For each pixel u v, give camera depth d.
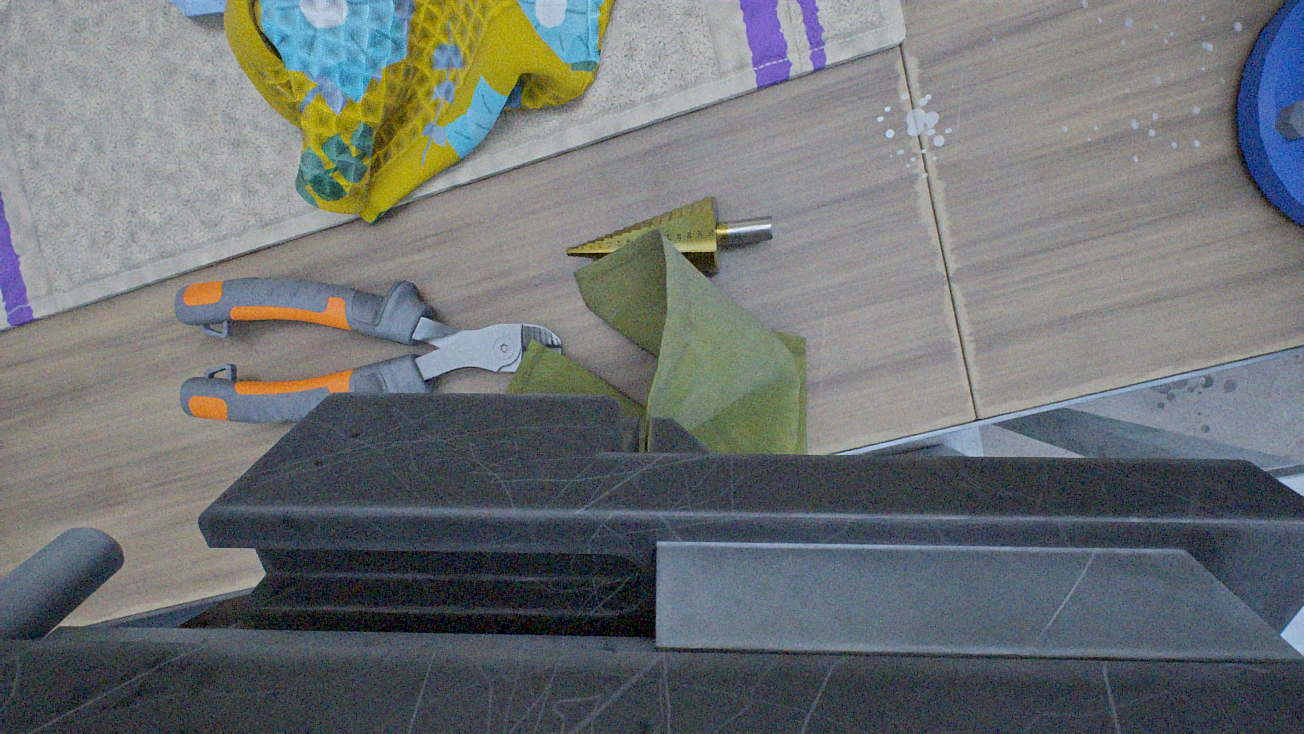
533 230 0.254
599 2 0.229
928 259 0.235
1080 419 0.584
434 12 0.226
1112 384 0.230
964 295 0.235
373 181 0.247
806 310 0.242
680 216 0.224
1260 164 0.213
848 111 0.235
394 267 0.262
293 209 0.261
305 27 0.201
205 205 0.266
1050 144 0.227
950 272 0.235
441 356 0.249
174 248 0.269
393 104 0.229
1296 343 0.222
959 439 0.849
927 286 0.236
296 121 0.242
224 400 0.245
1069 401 0.234
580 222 0.251
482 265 0.257
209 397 0.245
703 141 0.243
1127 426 0.532
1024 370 0.234
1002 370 0.235
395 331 0.242
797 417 0.223
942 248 0.235
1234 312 0.223
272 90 0.228
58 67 0.270
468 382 0.262
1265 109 0.207
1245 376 0.998
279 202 0.262
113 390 0.283
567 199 0.251
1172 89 0.221
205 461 0.280
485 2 0.209
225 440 0.278
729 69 0.235
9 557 0.297
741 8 0.233
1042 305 0.231
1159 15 0.220
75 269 0.277
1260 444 1.002
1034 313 0.232
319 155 0.213
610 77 0.241
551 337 0.250
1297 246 0.220
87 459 0.287
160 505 0.284
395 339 0.244
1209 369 0.227
